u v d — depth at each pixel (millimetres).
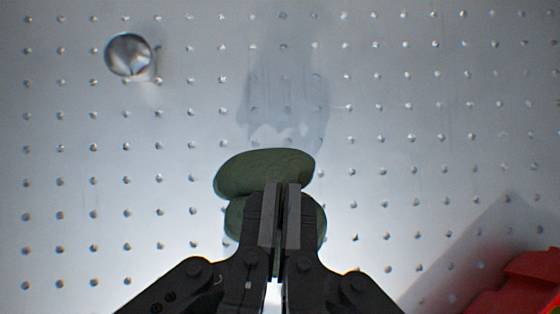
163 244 633
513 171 657
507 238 648
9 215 613
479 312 593
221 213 629
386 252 637
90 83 637
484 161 656
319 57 655
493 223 649
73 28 638
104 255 615
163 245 632
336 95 652
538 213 654
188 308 136
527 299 531
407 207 644
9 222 612
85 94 632
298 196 163
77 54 636
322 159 643
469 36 670
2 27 633
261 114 643
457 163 653
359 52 659
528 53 673
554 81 672
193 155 633
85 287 611
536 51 674
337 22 661
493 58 670
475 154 656
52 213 616
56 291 608
